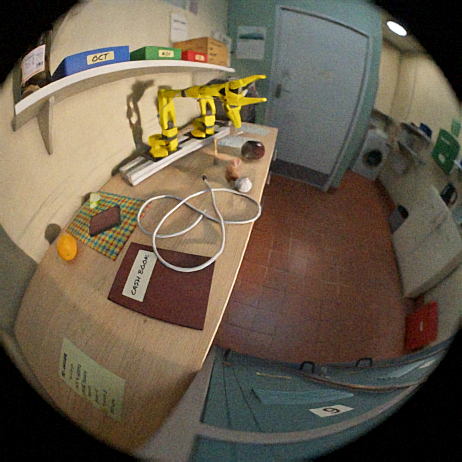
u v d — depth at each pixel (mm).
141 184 511
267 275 1055
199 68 511
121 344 193
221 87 325
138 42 312
